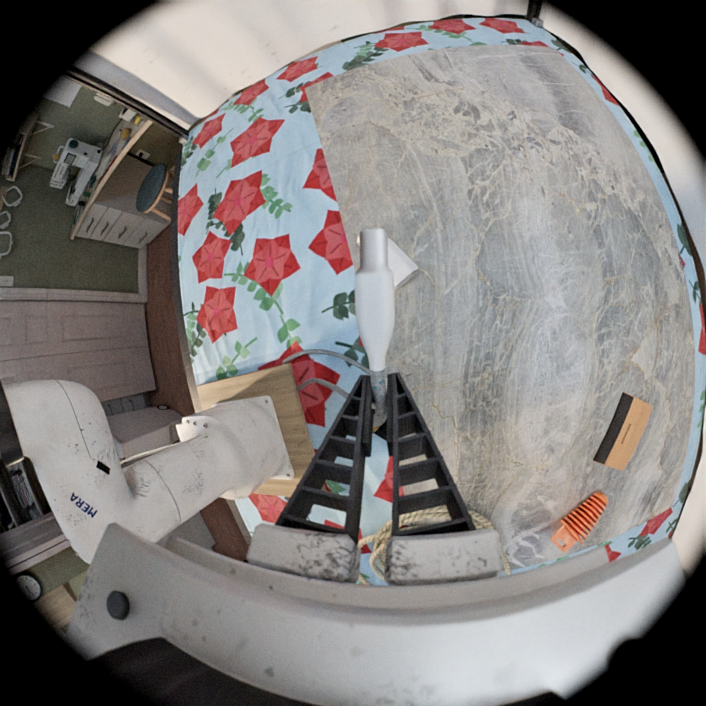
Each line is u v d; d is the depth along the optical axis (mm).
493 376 252
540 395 235
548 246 215
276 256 319
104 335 1283
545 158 195
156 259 1591
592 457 213
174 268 395
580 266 204
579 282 207
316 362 315
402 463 293
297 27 195
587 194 184
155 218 1329
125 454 1045
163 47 132
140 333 1600
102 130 678
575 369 219
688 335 142
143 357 1603
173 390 1619
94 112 513
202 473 215
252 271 333
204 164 354
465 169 232
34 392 76
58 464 83
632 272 176
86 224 943
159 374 1669
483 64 184
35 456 70
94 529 93
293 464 331
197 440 247
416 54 212
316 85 270
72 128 491
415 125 240
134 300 1538
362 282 74
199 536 1624
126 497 134
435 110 228
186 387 1559
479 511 266
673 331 155
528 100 180
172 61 172
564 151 182
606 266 190
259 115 309
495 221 232
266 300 329
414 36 203
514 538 252
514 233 227
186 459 211
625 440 191
